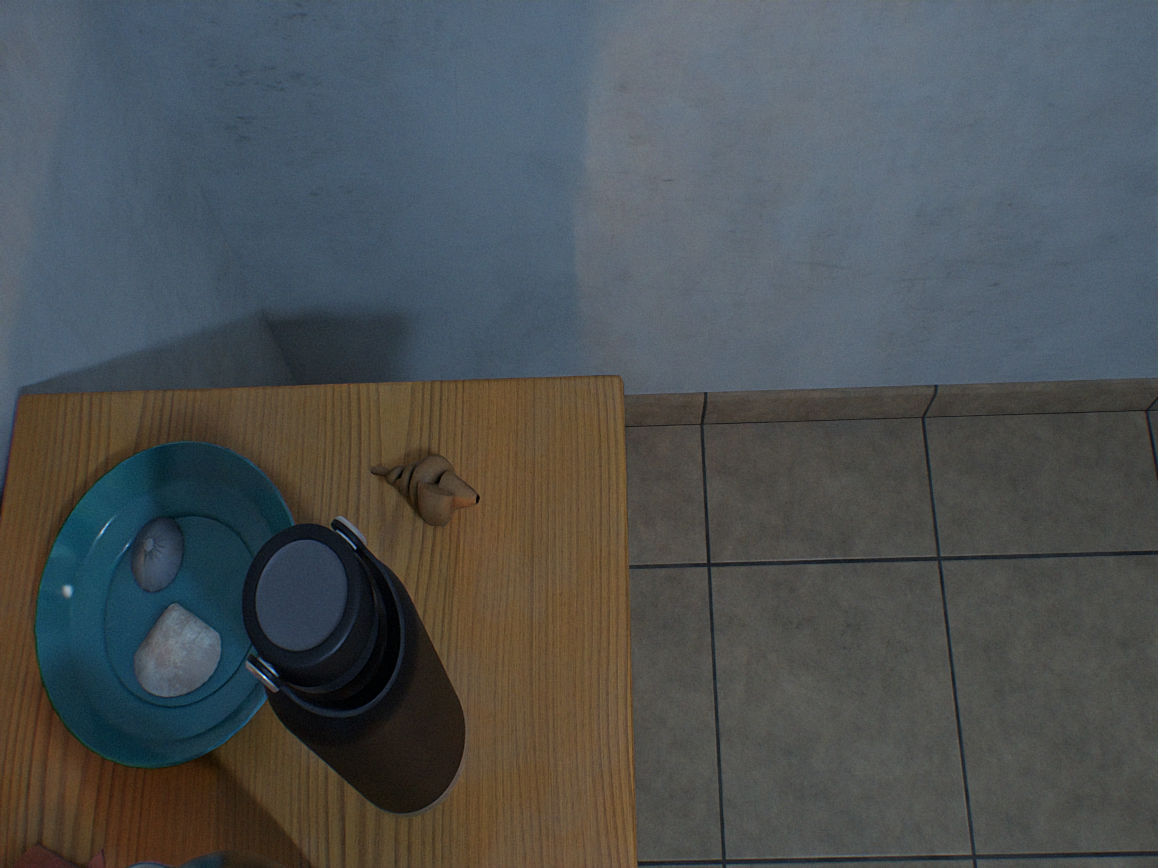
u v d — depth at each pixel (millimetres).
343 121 1107
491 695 698
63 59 887
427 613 716
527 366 1532
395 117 1103
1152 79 1073
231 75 1051
